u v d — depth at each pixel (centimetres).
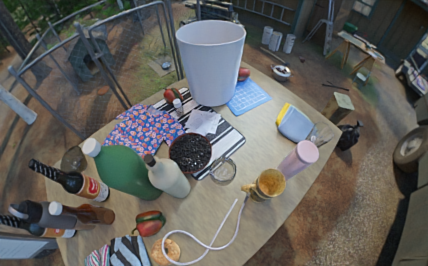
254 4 330.8
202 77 52.1
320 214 127.4
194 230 40.8
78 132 150.2
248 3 345.3
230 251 37.4
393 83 277.5
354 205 128.0
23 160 147.9
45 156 155.9
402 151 142.3
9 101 138.9
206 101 63.6
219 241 39.1
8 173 130.7
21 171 137.2
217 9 270.3
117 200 44.4
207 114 64.5
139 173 31.5
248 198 46.3
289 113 61.4
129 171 28.4
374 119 198.5
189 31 53.9
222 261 35.7
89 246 34.3
